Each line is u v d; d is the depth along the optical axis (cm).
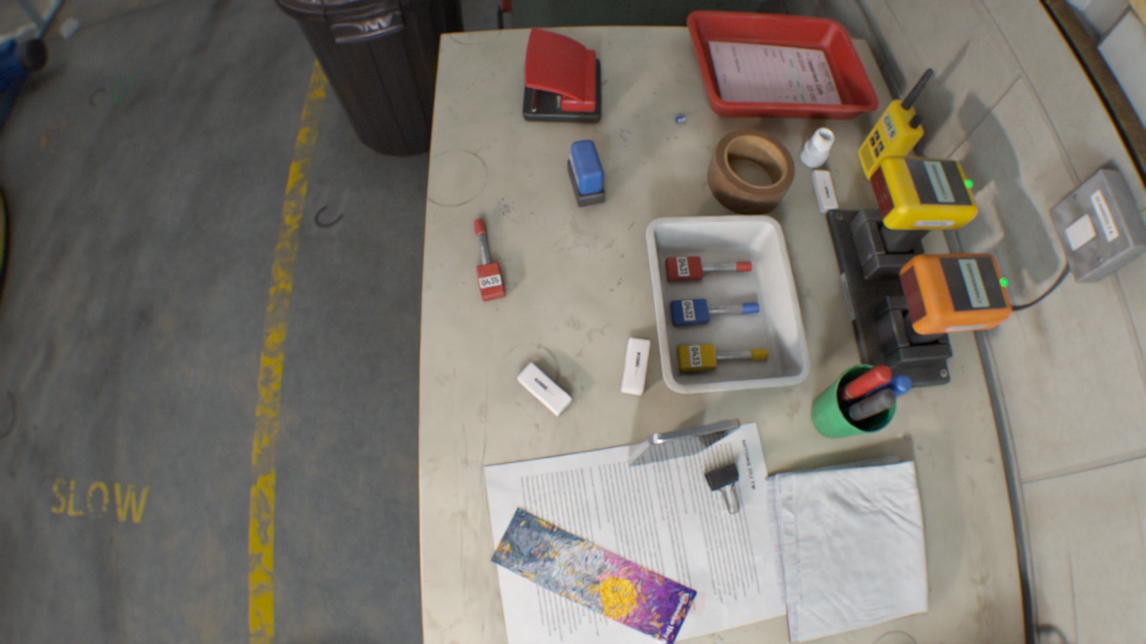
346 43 130.7
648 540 56.6
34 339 154.8
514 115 75.5
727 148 68.5
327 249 168.0
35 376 150.1
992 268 49.0
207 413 148.8
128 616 126.0
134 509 137.4
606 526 57.0
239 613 129.5
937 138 72.3
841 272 67.3
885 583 53.6
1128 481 41.3
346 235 169.8
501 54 79.7
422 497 57.8
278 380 153.0
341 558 136.6
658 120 75.7
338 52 133.9
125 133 186.3
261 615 129.7
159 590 129.7
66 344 154.6
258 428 147.9
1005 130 58.1
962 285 48.2
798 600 53.4
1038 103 51.7
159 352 154.9
